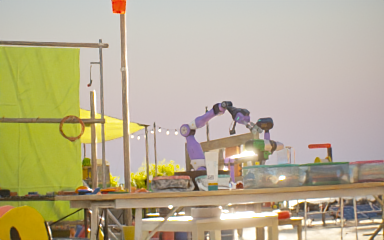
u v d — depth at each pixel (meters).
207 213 3.921
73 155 6.208
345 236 12.766
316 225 16.994
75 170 6.193
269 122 4.201
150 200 3.046
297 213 17.619
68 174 6.169
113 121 15.066
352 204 43.341
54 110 6.218
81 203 3.633
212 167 3.252
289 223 9.876
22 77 6.176
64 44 6.320
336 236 12.953
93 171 6.129
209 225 3.700
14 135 6.081
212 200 3.129
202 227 3.674
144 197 3.011
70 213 6.122
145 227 3.984
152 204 3.046
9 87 6.129
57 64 6.286
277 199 3.222
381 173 3.488
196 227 3.660
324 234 13.832
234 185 3.559
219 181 3.518
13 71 6.160
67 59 6.319
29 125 6.132
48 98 6.218
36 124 6.152
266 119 4.230
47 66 6.257
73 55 6.341
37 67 6.229
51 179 6.119
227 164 4.163
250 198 3.183
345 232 14.007
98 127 15.587
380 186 3.394
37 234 1.477
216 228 3.719
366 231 13.815
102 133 6.304
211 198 3.129
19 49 6.204
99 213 14.961
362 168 3.452
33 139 6.125
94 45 6.398
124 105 6.366
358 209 16.482
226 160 4.167
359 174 3.473
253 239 13.607
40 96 6.199
